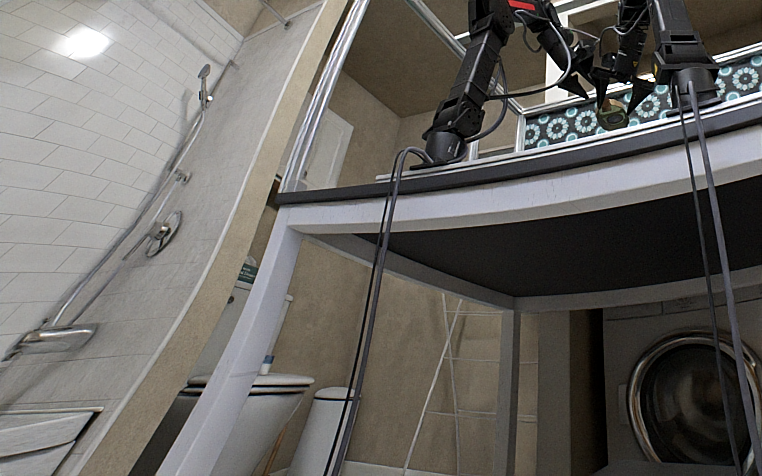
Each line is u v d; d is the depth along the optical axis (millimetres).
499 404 993
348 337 2173
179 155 1579
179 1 1931
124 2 1665
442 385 1853
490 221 560
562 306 1151
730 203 648
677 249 829
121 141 1512
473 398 1760
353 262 2470
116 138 1501
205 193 1392
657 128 531
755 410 942
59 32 1439
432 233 749
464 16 2648
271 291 586
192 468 448
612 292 1129
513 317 1176
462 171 588
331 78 940
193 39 1959
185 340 1005
